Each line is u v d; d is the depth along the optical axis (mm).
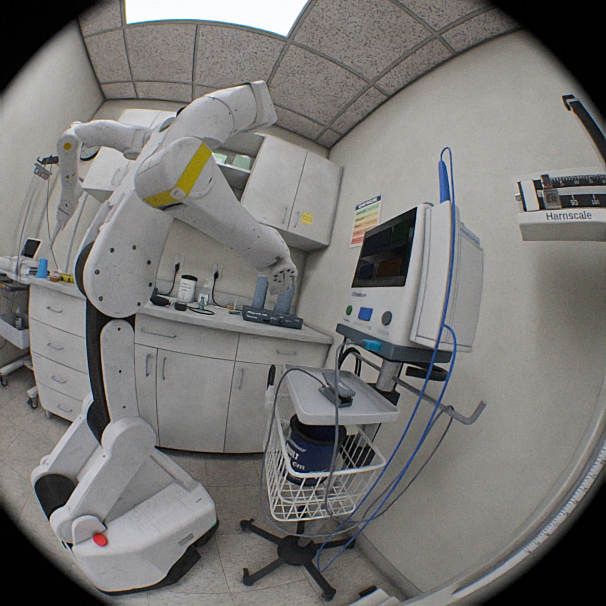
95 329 274
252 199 1096
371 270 361
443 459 375
